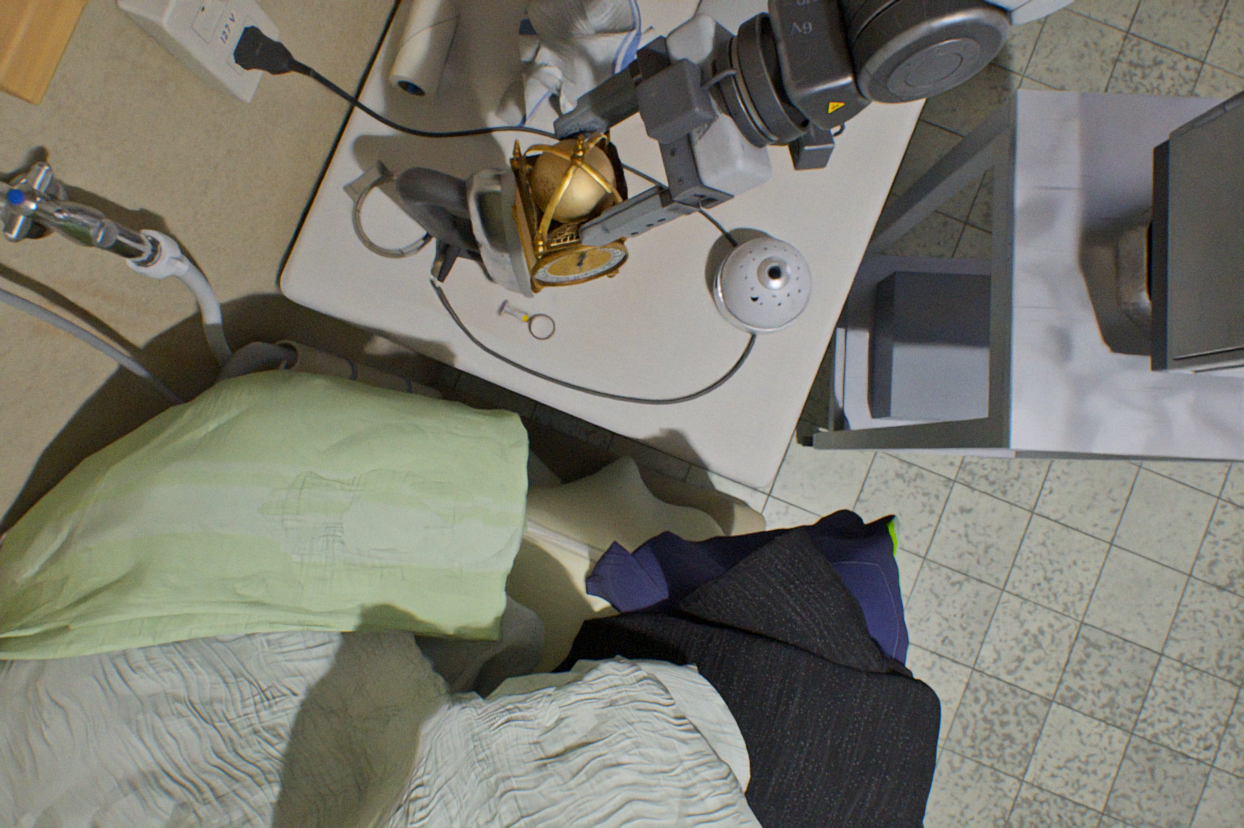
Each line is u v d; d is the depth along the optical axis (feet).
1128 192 2.611
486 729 1.508
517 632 1.914
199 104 2.057
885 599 2.294
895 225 3.839
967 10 1.038
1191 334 2.207
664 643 2.021
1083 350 2.584
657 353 2.682
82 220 1.601
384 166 2.704
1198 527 5.379
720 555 2.791
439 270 2.700
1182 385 2.577
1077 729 5.310
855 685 1.930
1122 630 5.344
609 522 2.722
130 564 1.505
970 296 4.403
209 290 2.123
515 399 5.440
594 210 1.572
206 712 1.525
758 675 1.910
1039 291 2.595
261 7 2.142
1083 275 2.597
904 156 5.525
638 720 1.563
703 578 2.211
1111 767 5.296
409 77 2.562
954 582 5.365
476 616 1.837
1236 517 5.384
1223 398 2.574
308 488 1.701
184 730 1.473
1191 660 5.332
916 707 1.961
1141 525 5.381
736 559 2.811
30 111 1.589
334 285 2.699
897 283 4.408
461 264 2.701
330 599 1.708
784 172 2.714
